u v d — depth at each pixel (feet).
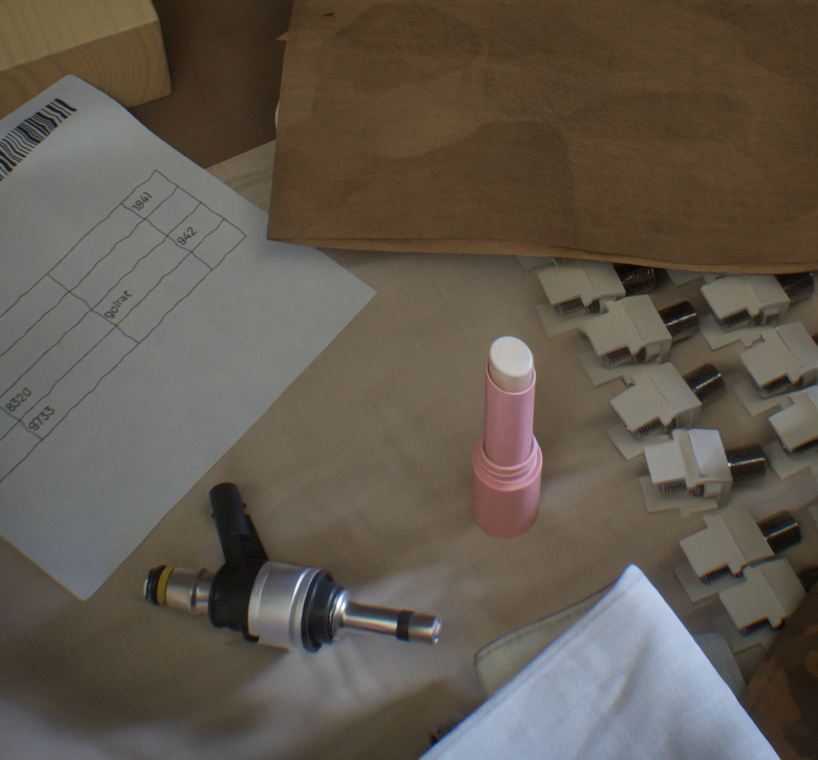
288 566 1.901
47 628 1.937
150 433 2.027
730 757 1.776
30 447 2.022
